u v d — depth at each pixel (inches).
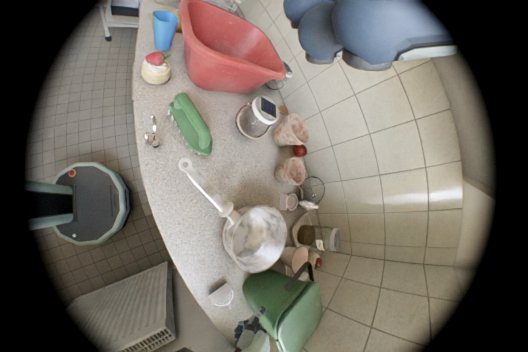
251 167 15.52
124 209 22.00
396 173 12.05
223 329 9.26
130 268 24.50
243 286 11.63
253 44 14.94
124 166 28.80
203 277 9.83
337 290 13.61
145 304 13.25
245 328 5.33
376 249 15.29
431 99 7.02
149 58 7.38
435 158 8.14
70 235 12.64
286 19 15.57
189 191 10.78
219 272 10.86
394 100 10.13
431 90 6.72
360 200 16.60
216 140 13.22
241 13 21.46
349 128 15.54
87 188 16.80
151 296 15.18
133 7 19.40
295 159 16.47
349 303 10.97
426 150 8.78
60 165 16.11
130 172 29.82
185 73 11.67
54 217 9.02
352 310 9.92
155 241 31.14
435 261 8.32
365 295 10.90
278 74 12.86
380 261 14.46
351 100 14.10
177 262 8.85
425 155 8.97
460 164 6.06
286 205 18.01
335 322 9.44
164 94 10.12
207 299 9.42
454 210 6.85
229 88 14.07
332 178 19.58
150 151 9.05
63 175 13.27
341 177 18.34
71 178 14.50
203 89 12.95
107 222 18.73
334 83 14.96
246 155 15.35
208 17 9.51
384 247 14.27
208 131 9.65
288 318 6.47
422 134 8.77
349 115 14.99
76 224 14.01
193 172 7.75
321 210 22.55
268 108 11.71
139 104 8.57
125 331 7.74
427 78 6.60
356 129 14.84
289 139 16.29
